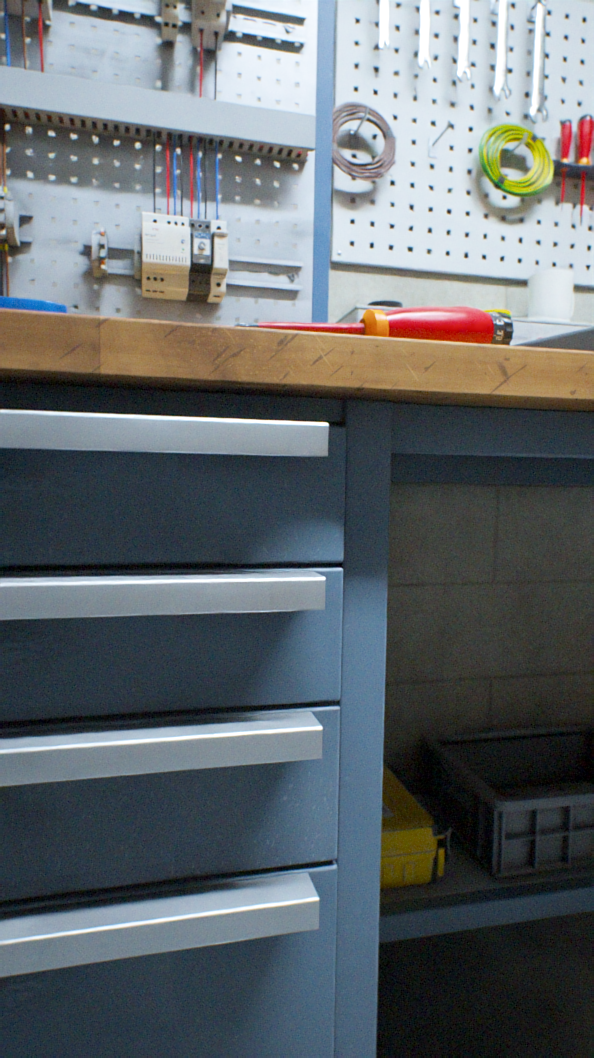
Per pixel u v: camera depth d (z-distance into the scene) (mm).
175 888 505
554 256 1317
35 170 801
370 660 542
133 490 475
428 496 1309
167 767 462
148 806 495
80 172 813
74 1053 496
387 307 1123
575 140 1309
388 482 534
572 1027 993
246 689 506
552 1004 1035
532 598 1381
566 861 1069
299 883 514
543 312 1220
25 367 427
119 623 480
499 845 1040
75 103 769
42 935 453
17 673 466
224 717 503
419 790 1353
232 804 510
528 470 1300
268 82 857
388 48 1168
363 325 522
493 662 1371
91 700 479
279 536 503
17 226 784
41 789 476
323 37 869
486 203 1275
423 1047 952
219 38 813
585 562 1404
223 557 494
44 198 805
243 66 848
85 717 492
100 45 807
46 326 428
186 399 496
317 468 506
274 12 846
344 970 558
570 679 1417
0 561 458
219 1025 521
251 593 466
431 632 1333
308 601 476
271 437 461
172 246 772
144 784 493
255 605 468
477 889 1022
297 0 1178
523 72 1272
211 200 851
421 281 1271
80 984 493
